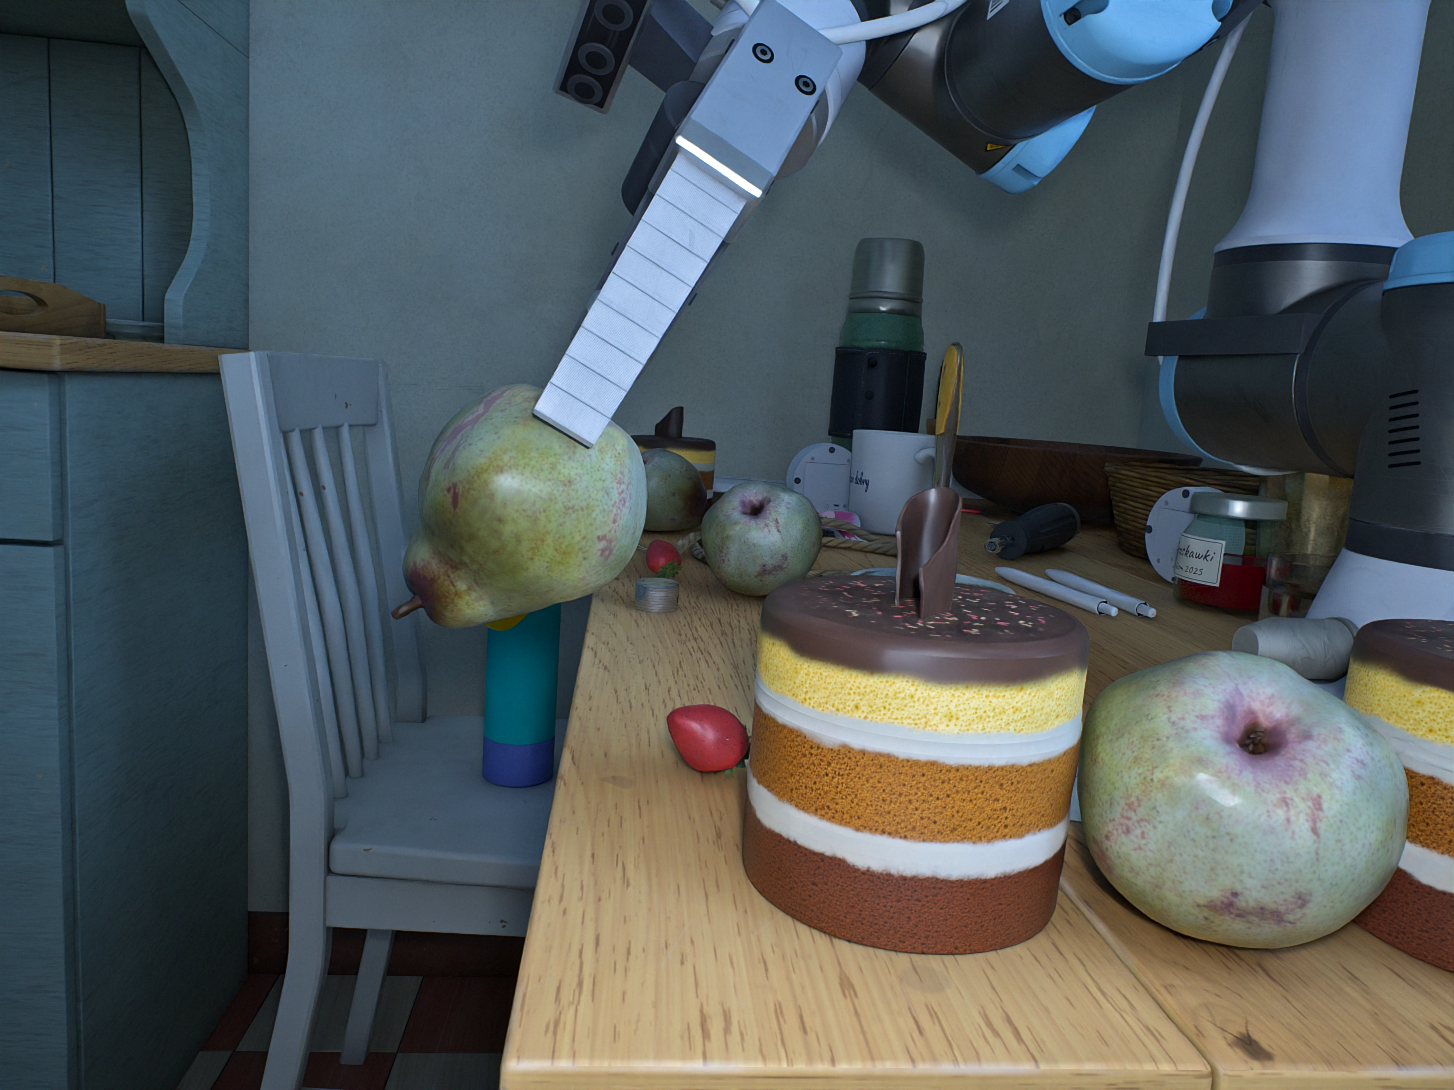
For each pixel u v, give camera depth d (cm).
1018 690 23.5
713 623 56.5
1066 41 35.6
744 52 35.4
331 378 107.0
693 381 141.4
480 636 144.2
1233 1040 21.9
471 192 134.9
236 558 133.3
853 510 98.9
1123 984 23.7
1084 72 36.3
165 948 118.5
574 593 31.8
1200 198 135.3
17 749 93.7
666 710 41.0
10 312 118.3
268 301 134.8
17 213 127.4
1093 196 142.4
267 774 144.6
